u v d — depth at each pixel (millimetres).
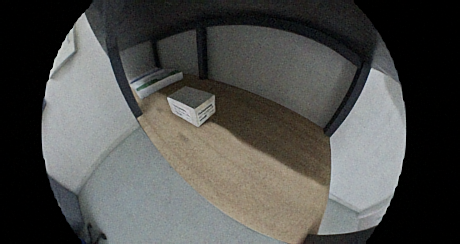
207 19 301
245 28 299
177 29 411
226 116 351
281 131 311
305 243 78
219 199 182
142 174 645
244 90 487
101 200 340
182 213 500
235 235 415
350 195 282
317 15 57
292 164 232
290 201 168
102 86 445
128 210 407
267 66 367
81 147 342
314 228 102
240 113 364
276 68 349
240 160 245
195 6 139
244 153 258
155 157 767
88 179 392
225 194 190
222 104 398
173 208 515
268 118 352
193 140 282
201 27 343
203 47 432
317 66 232
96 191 367
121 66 194
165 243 317
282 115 367
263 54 342
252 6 134
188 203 554
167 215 472
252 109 383
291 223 130
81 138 340
